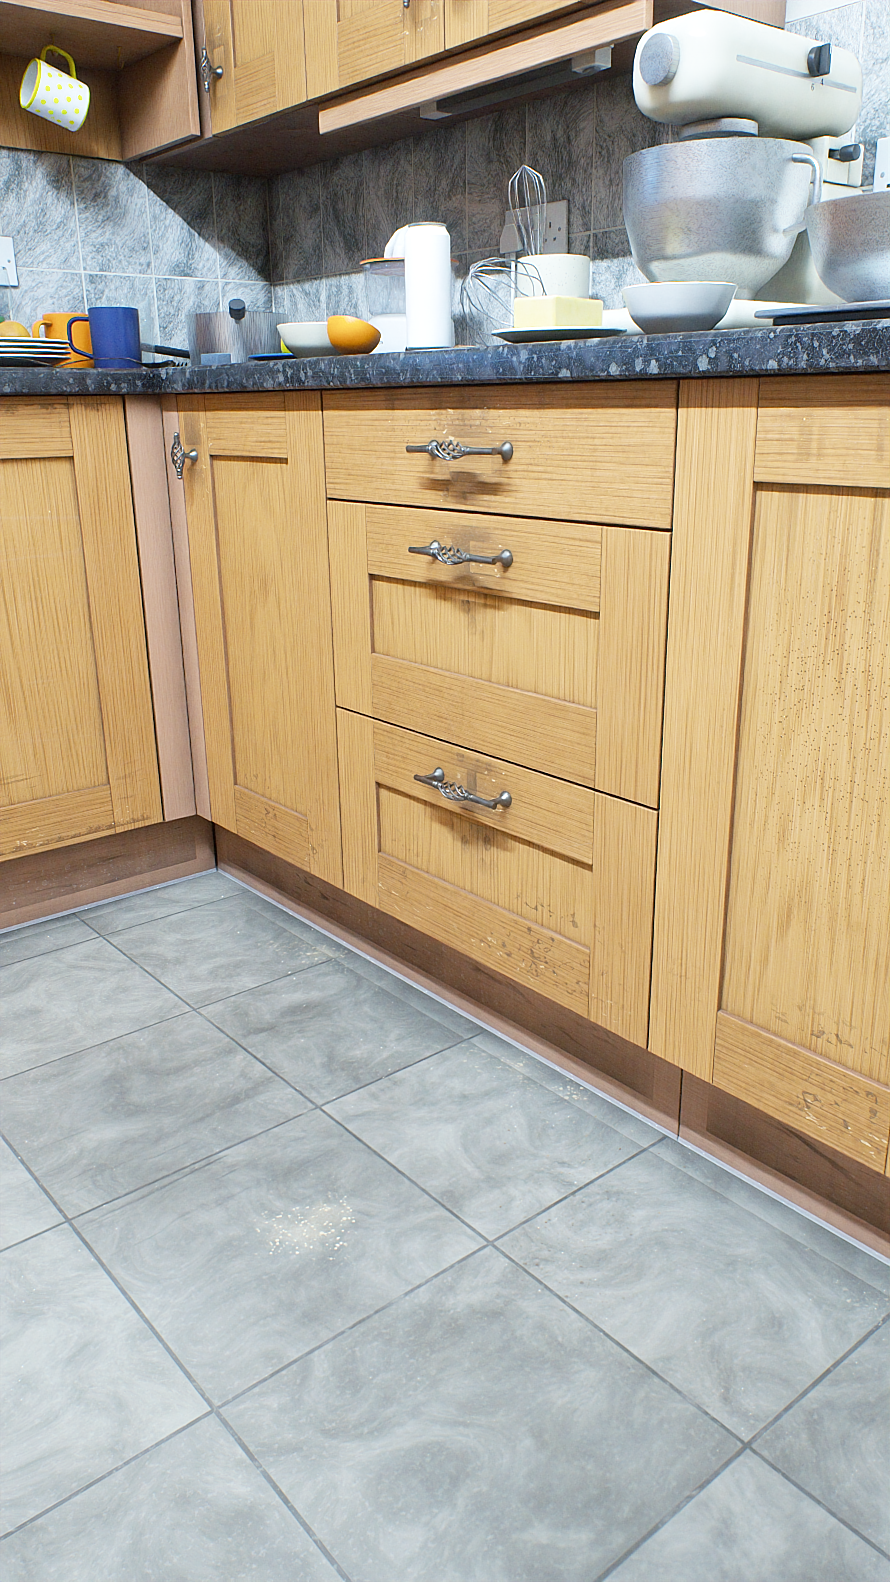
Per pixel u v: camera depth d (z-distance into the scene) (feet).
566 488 3.999
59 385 5.685
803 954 3.666
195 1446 3.261
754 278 4.299
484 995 5.366
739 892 3.814
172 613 6.443
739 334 3.259
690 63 3.977
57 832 6.310
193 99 6.782
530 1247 4.010
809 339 3.096
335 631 5.296
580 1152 4.513
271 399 5.299
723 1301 3.758
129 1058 5.208
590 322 4.175
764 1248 3.990
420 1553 2.949
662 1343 3.594
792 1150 4.124
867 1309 3.717
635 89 4.184
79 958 6.160
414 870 5.211
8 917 6.472
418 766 5.018
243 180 8.108
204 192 7.950
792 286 4.667
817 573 3.340
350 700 5.320
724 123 4.166
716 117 4.163
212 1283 3.866
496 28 5.019
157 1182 4.373
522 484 4.161
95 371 5.783
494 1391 3.429
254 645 5.942
